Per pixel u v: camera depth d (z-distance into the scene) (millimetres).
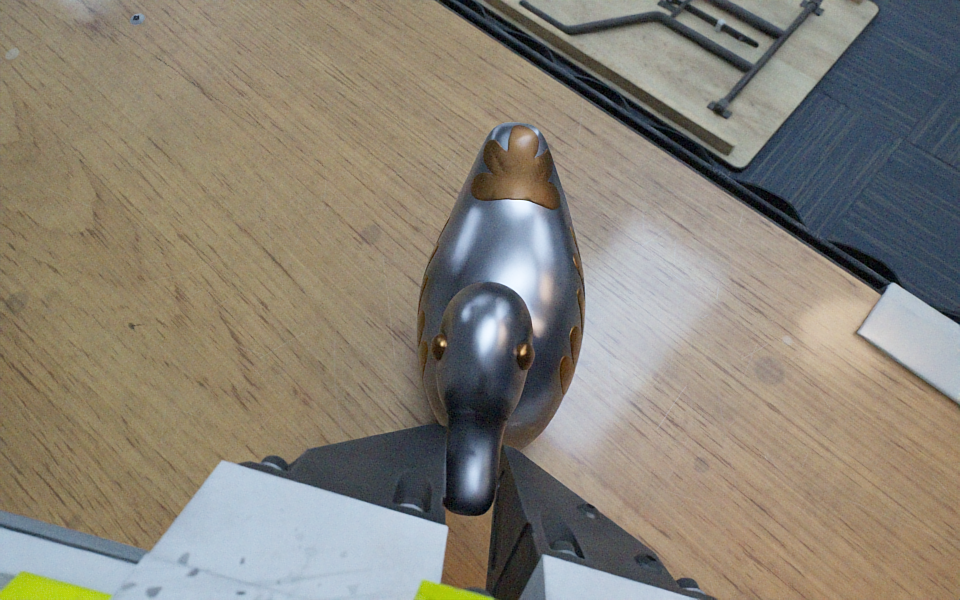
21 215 288
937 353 232
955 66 1487
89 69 320
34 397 253
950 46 1510
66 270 275
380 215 274
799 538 212
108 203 287
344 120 295
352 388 245
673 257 255
